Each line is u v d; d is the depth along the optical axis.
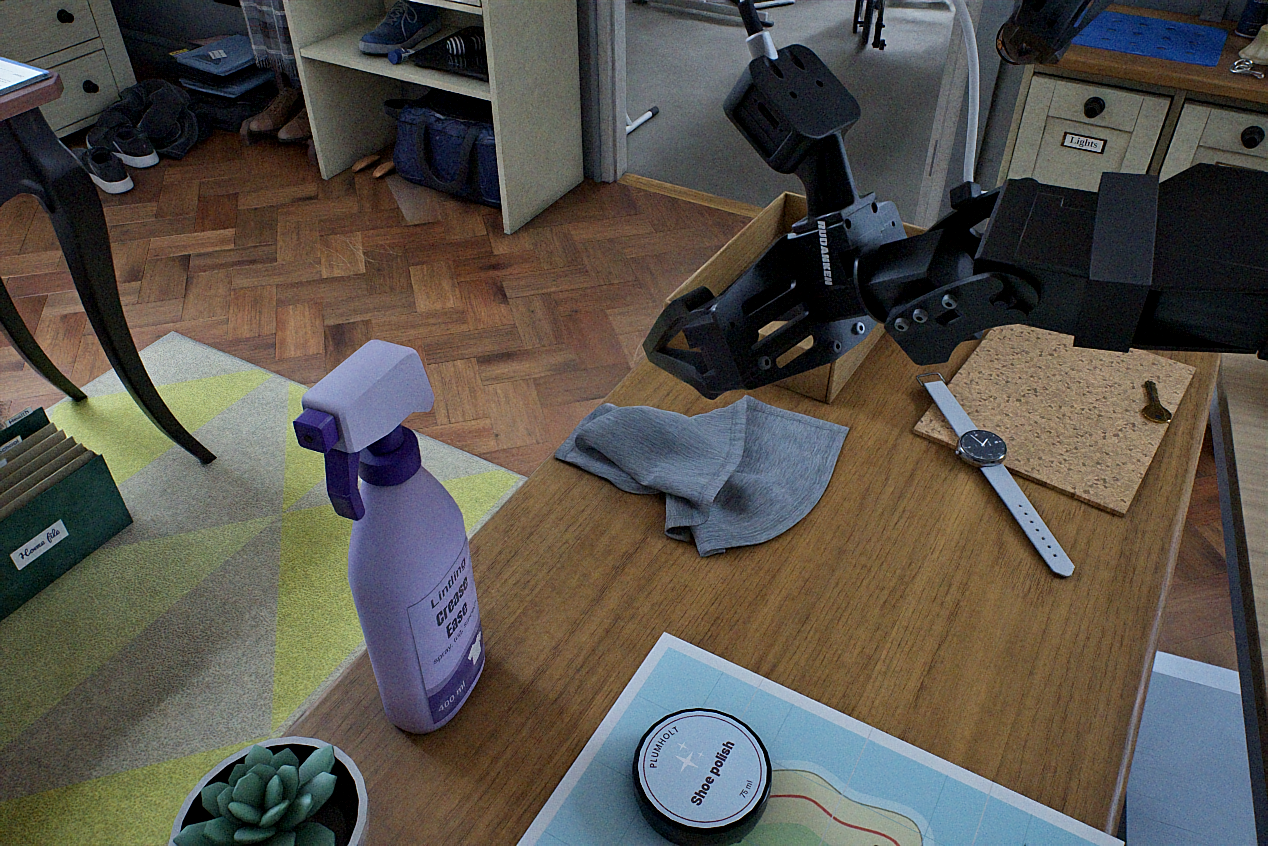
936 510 0.728
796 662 0.627
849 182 0.449
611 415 0.750
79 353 2.389
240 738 1.578
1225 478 0.868
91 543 1.874
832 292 0.468
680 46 3.948
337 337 2.432
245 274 2.658
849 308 0.466
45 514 1.768
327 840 0.454
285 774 0.464
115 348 1.802
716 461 0.740
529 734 0.589
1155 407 0.807
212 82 3.261
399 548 0.498
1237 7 1.997
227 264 2.698
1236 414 0.900
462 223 2.863
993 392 0.827
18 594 1.772
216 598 1.797
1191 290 0.362
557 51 2.723
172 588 1.816
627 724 0.591
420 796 0.559
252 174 3.112
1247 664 0.720
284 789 0.462
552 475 0.760
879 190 3.000
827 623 0.650
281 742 0.501
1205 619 1.753
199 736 1.581
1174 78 1.794
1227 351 0.386
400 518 0.494
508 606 0.663
